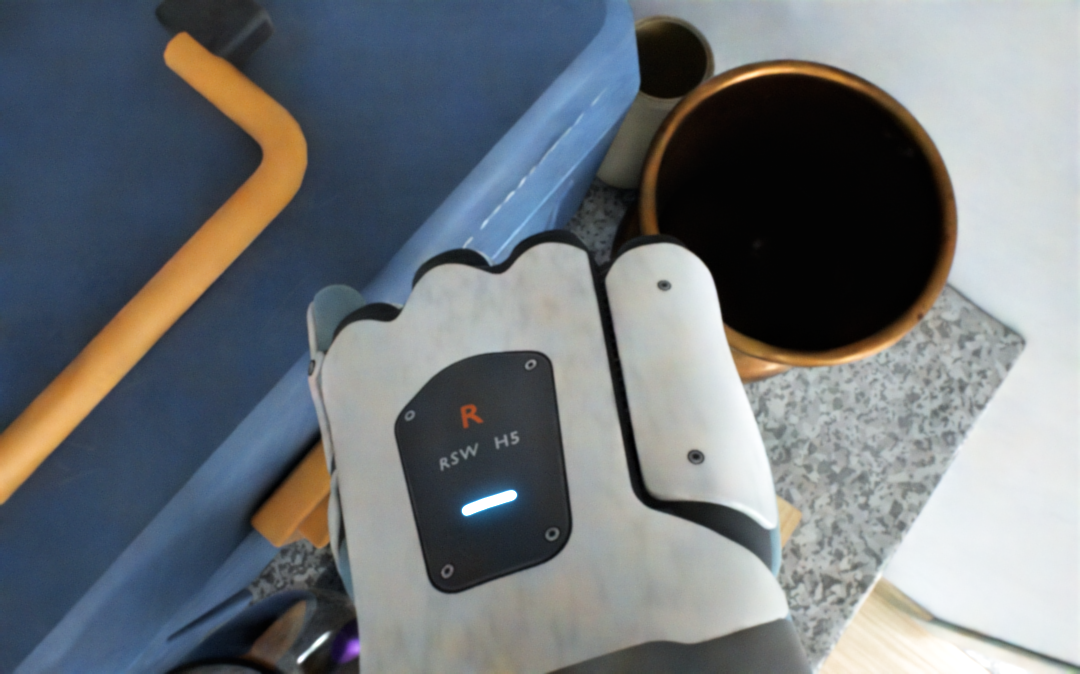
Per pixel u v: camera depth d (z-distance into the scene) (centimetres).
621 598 9.7
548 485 11.2
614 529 10.4
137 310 21.1
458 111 23.7
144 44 24.0
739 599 9.4
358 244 22.9
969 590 91.4
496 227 26.2
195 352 22.2
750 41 36.7
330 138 23.5
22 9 24.1
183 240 22.8
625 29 24.8
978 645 107.1
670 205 41.0
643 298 13.0
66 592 20.9
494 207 25.0
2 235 22.8
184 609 26.1
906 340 41.6
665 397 11.6
